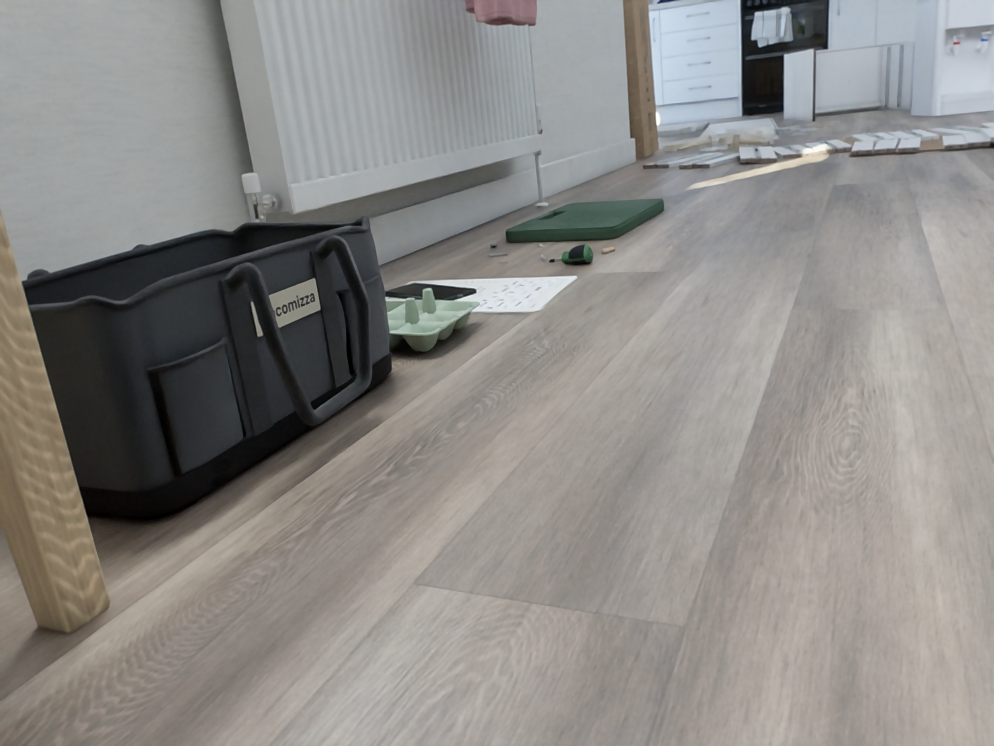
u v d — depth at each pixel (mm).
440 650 431
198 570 538
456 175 1906
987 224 1346
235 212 1243
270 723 391
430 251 1699
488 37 1817
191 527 600
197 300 622
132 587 527
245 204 1263
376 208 1600
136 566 553
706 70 6391
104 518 630
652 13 6411
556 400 772
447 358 943
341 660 432
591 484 597
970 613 414
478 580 491
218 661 442
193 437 613
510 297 1200
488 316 1113
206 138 1184
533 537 533
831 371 767
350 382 811
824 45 6023
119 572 547
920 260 1155
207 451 628
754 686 380
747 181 2274
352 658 432
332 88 1302
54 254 969
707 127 5361
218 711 404
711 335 918
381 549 539
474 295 1239
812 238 1392
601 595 463
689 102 6567
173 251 848
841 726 352
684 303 1067
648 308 1062
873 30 5860
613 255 1439
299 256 733
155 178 1102
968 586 435
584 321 1034
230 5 1148
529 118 2051
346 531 568
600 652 415
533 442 682
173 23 1122
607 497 575
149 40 1086
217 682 425
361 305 751
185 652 453
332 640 449
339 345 785
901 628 408
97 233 1022
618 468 617
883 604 428
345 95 1334
